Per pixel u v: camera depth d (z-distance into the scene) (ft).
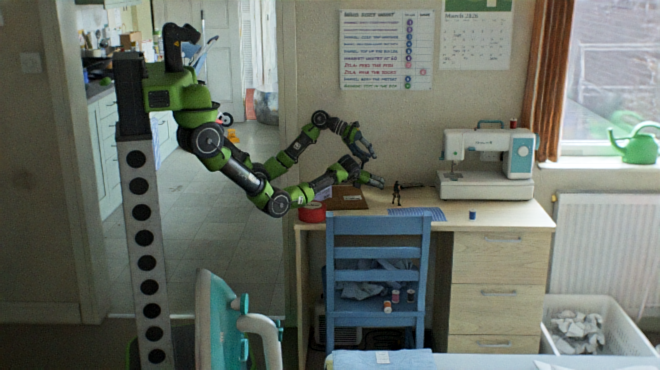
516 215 8.371
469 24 8.850
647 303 9.749
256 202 7.210
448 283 8.601
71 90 9.406
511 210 8.545
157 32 20.412
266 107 23.664
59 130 9.498
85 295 10.352
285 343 9.958
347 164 7.891
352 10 8.840
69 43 9.332
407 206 8.716
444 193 8.858
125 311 10.930
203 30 23.202
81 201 9.842
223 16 23.224
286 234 9.895
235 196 16.472
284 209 7.362
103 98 14.285
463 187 8.824
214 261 12.790
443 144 8.946
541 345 9.062
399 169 9.558
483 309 8.500
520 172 8.807
